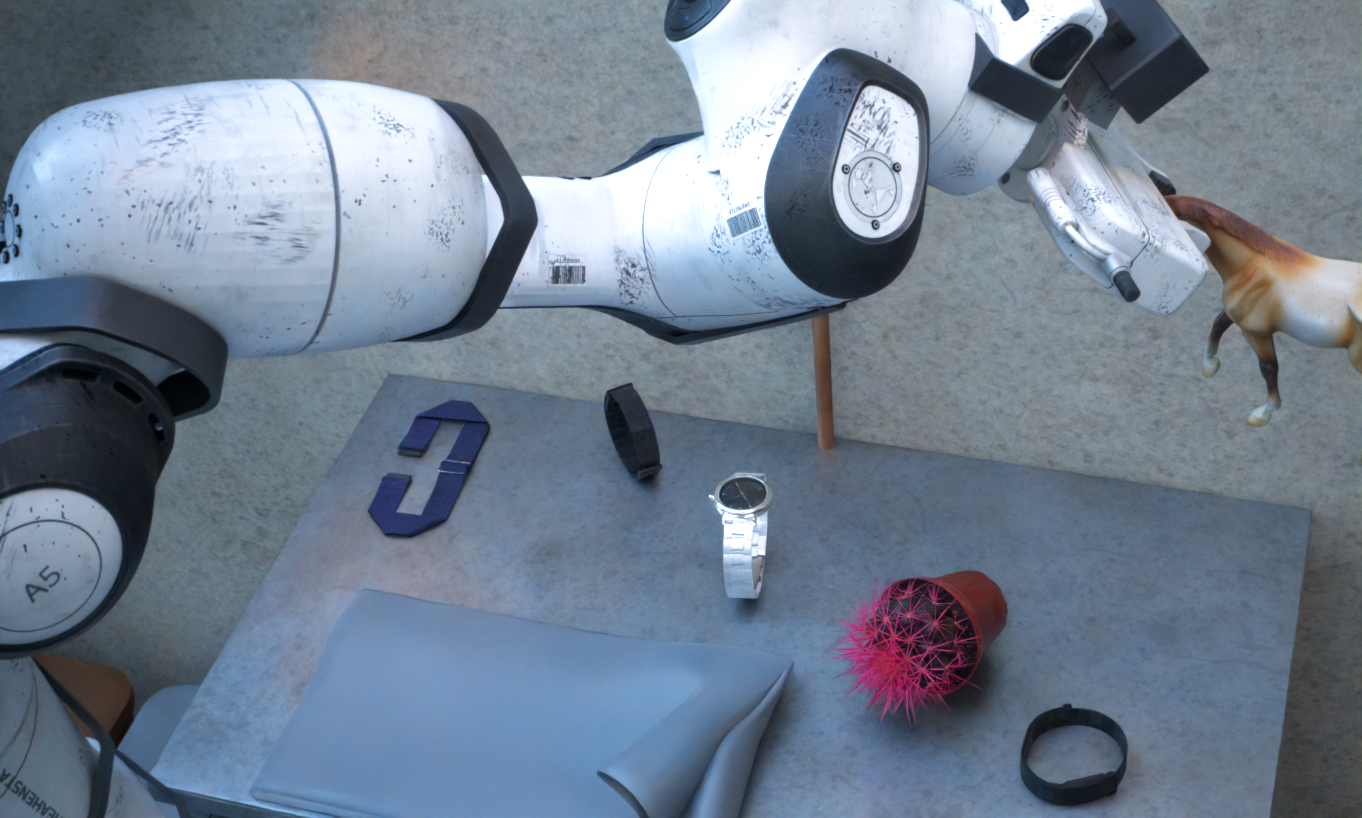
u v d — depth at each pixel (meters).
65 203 0.700
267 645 1.484
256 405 1.771
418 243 0.774
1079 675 1.450
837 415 1.617
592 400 1.669
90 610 0.722
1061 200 0.985
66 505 0.687
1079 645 1.470
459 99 1.476
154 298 0.718
